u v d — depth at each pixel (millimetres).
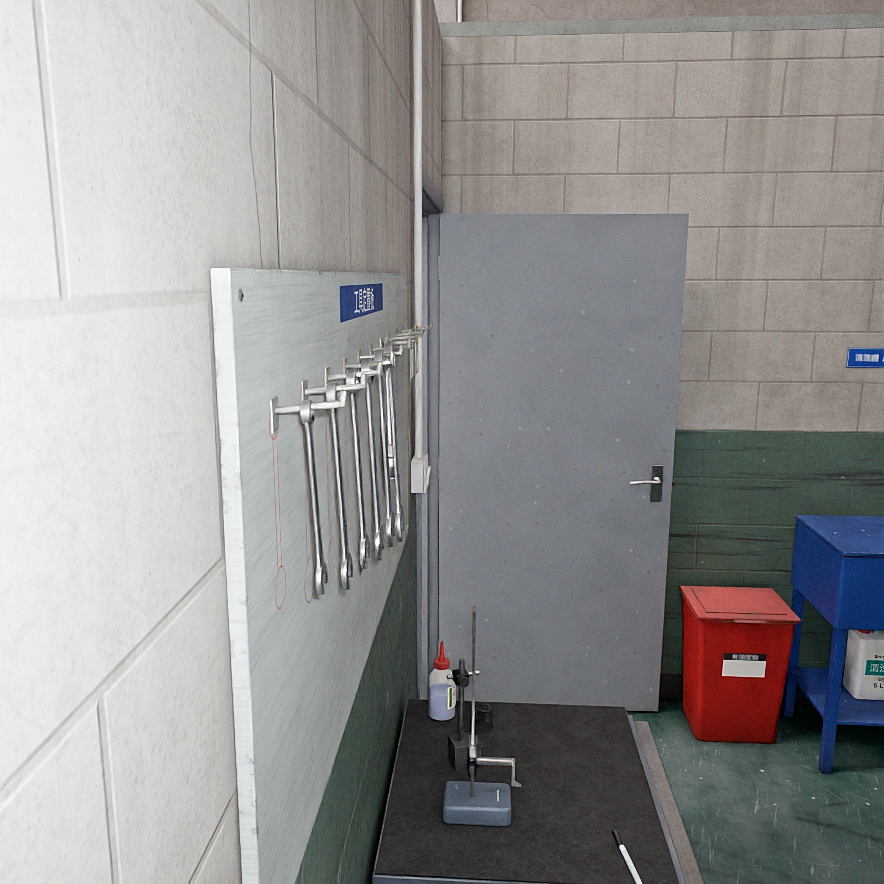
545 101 3078
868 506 3307
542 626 3356
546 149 3112
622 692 3404
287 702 762
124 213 443
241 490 609
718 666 3128
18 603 349
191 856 561
